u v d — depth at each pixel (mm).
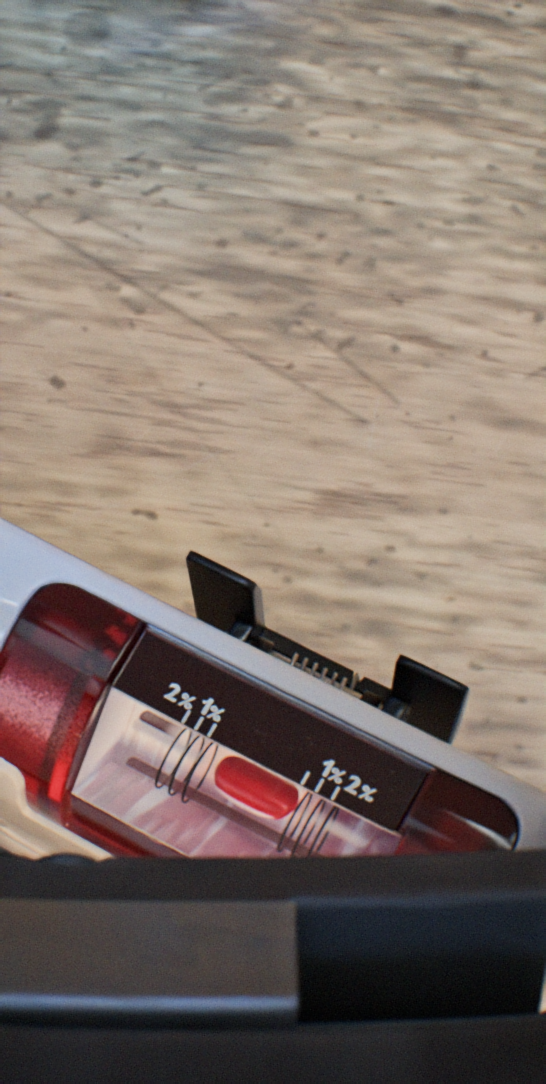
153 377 357
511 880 80
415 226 366
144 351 359
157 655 177
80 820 184
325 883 81
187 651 177
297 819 182
